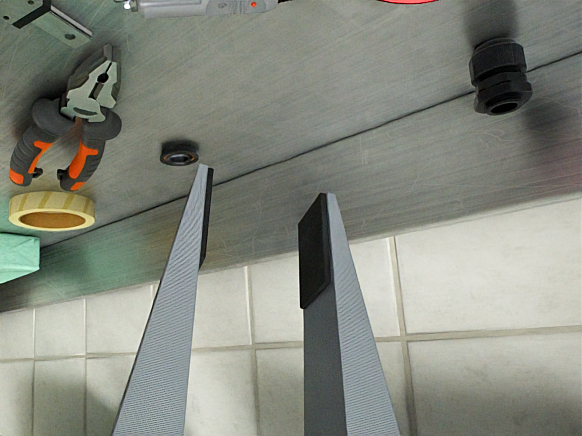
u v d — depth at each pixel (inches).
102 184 21.52
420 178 15.67
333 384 5.19
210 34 11.85
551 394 13.45
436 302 15.78
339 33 11.99
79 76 12.65
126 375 26.47
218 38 12.01
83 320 29.97
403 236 16.75
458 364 15.14
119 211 25.44
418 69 13.64
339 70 13.55
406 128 16.16
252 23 11.52
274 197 19.66
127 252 26.09
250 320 21.06
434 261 15.95
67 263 30.25
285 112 15.77
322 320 5.76
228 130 16.87
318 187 18.28
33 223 24.71
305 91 14.56
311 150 18.75
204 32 11.77
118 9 10.90
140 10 9.75
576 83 13.05
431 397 15.59
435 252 15.96
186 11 9.77
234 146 18.15
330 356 5.38
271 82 14.02
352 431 4.75
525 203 13.61
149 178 21.02
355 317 5.45
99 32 11.64
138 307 26.36
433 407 15.52
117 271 26.54
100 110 13.95
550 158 13.28
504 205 13.94
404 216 15.91
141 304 26.21
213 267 21.62
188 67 13.16
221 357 21.90
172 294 5.15
